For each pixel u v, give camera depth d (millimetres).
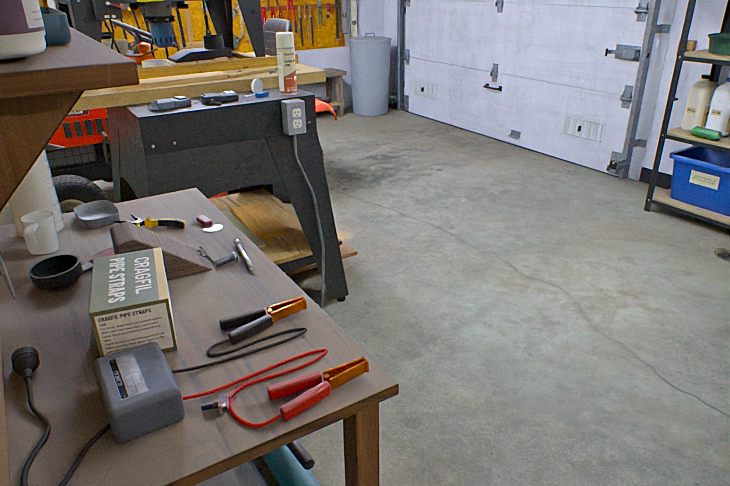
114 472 600
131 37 4573
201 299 917
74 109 1866
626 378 1939
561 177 3826
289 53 2019
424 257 2783
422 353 2083
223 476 1030
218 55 2651
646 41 3359
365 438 758
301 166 2112
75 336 828
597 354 2062
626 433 1710
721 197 2957
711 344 2107
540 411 1800
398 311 2343
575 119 3983
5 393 716
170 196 1348
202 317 869
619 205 3358
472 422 1761
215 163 1967
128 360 696
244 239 1123
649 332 2182
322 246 2248
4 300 923
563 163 4101
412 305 2384
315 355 778
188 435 646
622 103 3646
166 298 758
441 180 3806
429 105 5347
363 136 4858
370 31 5709
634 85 3548
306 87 5557
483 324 2248
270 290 940
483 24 4515
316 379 707
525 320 2269
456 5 4722
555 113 4120
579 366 2002
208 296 925
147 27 4506
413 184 3742
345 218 3240
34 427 661
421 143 4634
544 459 1623
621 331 2191
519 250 2837
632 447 1659
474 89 4780
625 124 3663
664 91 3455
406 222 3175
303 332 823
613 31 3580
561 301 2395
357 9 5547
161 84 2013
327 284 2345
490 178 3828
